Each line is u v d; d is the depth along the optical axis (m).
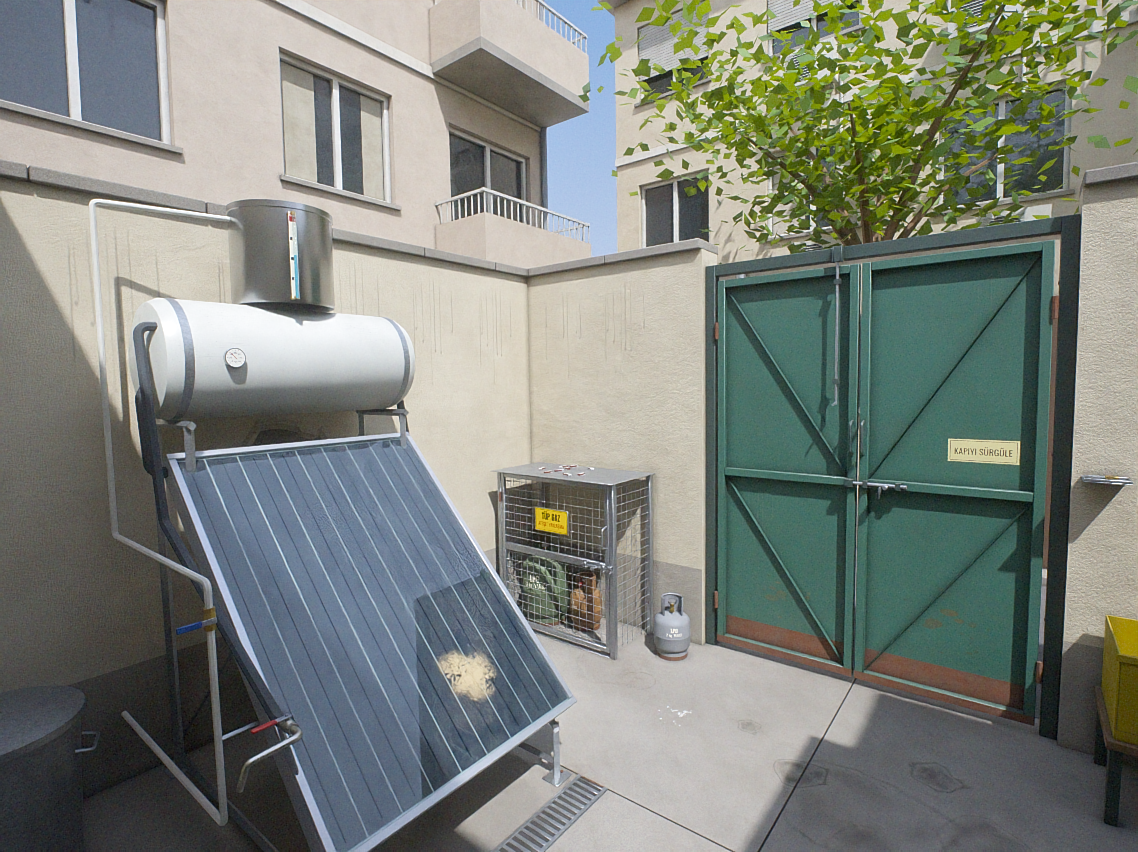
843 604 2.914
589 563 3.246
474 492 3.654
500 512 3.656
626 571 3.629
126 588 2.232
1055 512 2.352
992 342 2.470
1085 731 2.303
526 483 3.850
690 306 3.246
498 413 3.801
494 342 3.753
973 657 2.585
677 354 3.315
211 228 2.430
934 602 2.666
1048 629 2.390
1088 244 2.207
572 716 2.650
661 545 3.462
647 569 3.474
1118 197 2.145
